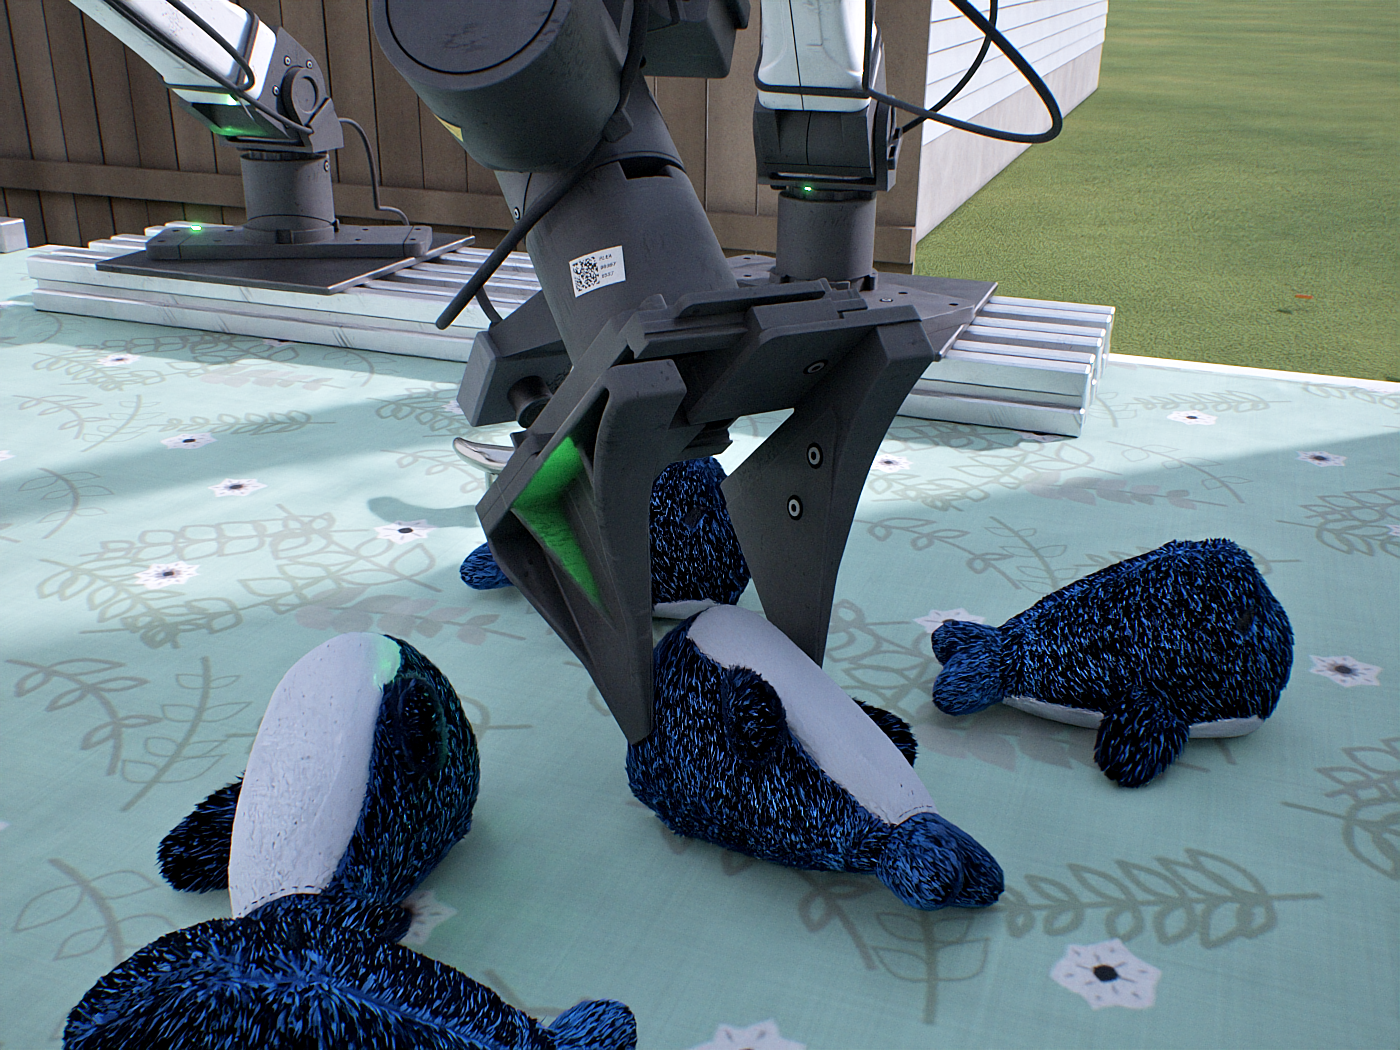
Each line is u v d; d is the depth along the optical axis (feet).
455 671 1.736
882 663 1.768
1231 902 1.330
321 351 3.091
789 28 2.456
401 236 3.372
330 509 2.228
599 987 1.212
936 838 1.230
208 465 2.409
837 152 2.677
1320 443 2.585
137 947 1.253
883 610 1.910
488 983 1.215
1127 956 1.257
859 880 1.355
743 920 1.297
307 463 2.424
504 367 1.607
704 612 1.393
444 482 2.346
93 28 14.051
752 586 1.977
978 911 1.313
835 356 1.351
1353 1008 1.198
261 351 3.085
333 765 1.208
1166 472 2.431
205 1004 0.804
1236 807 1.478
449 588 1.960
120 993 0.847
